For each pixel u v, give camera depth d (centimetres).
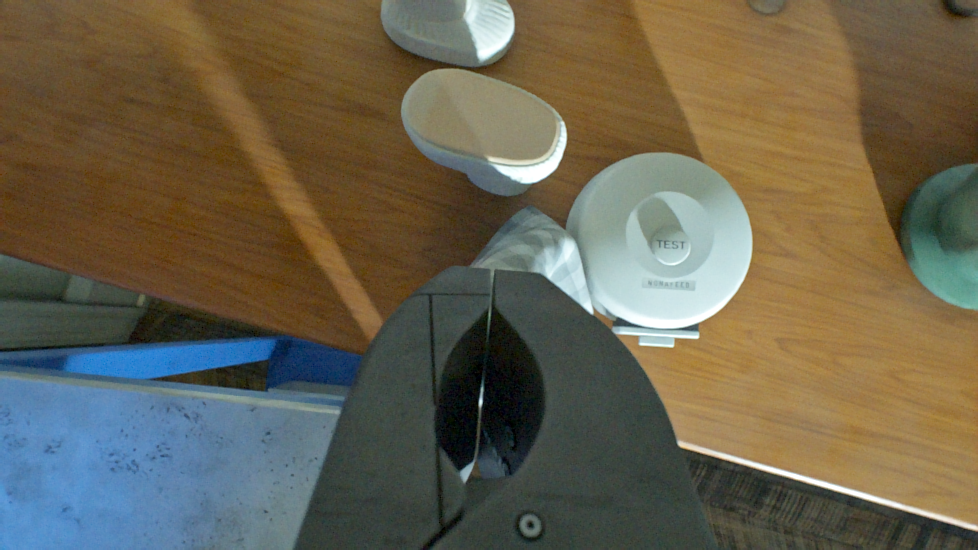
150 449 30.3
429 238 36.0
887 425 34.6
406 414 8.5
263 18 38.0
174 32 37.8
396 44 37.8
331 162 36.7
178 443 30.3
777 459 34.3
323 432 30.5
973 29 38.3
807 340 35.3
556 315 11.8
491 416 13.8
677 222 32.2
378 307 35.4
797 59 37.9
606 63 37.8
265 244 35.9
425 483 7.5
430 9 32.5
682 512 7.5
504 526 7.1
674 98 37.5
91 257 35.7
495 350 12.6
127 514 29.8
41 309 84.5
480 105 28.0
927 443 34.5
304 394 77.4
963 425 34.7
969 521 33.9
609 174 33.2
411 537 6.8
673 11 38.3
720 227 32.3
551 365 9.9
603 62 37.8
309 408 30.7
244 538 29.7
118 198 36.2
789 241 36.2
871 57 38.0
